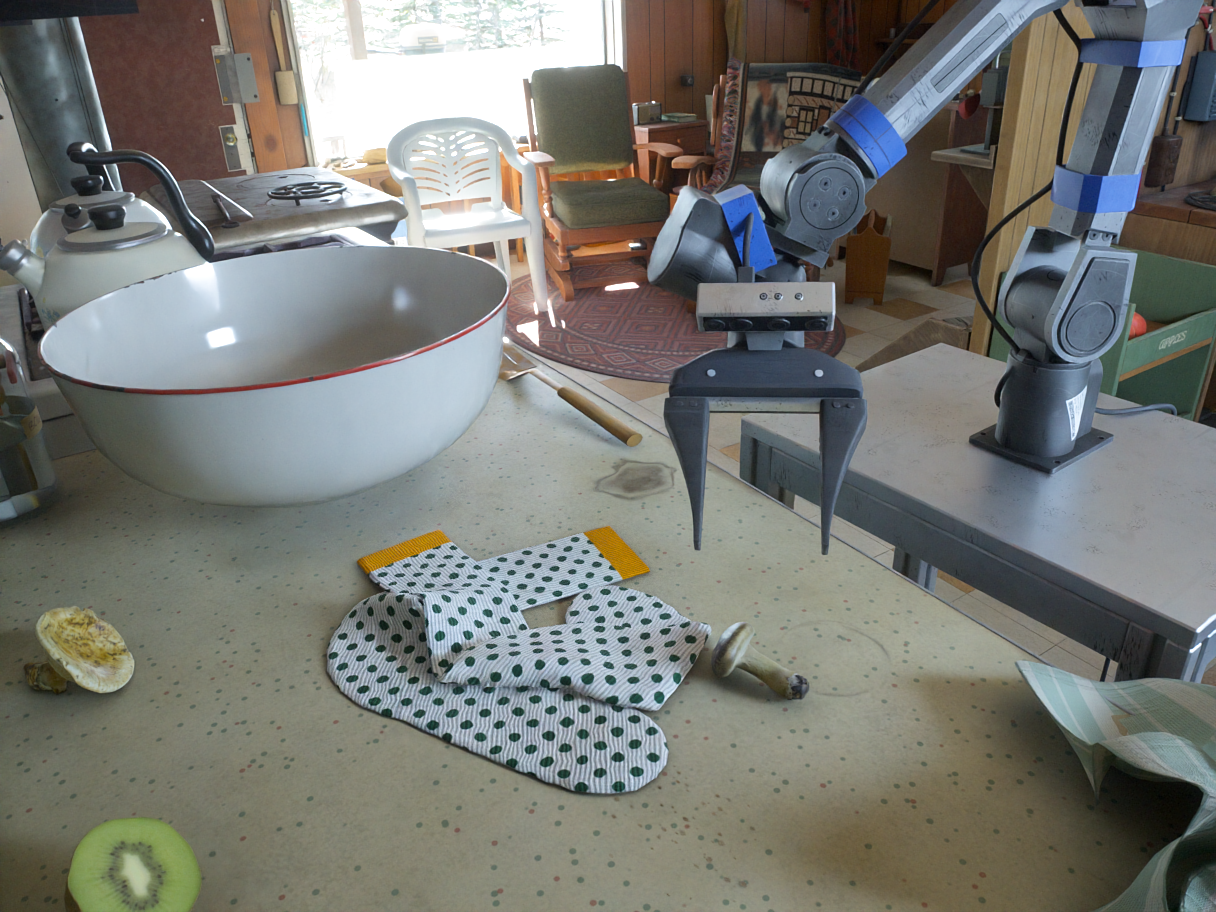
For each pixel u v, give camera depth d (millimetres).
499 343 679
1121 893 397
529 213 3856
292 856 433
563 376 968
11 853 438
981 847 422
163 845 403
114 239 1017
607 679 518
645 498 729
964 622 573
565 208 3950
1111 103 641
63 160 1702
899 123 618
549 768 473
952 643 555
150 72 3810
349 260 840
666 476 761
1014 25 598
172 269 1038
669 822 443
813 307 583
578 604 598
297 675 551
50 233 1187
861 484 751
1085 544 641
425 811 455
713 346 3556
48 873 427
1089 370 727
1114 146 647
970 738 484
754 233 632
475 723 505
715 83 5399
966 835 429
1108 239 681
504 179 4885
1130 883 401
